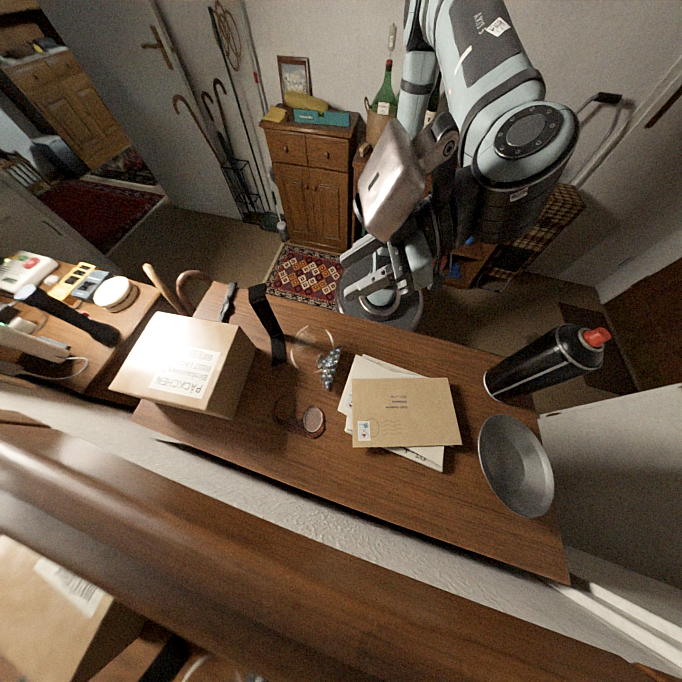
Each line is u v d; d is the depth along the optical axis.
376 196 0.170
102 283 0.597
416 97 0.465
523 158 0.157
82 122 2.368
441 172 0.170
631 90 0.926
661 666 0.172
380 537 0.277
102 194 2.273
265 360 0.405
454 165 0.166
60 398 0.421
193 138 1.533
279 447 0.337
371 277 0.253
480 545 0.283
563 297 1.655
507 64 0.191
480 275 1.615
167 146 1.636
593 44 0.865
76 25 1.177
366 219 0.181
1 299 0.595
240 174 1.681
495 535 0.288
